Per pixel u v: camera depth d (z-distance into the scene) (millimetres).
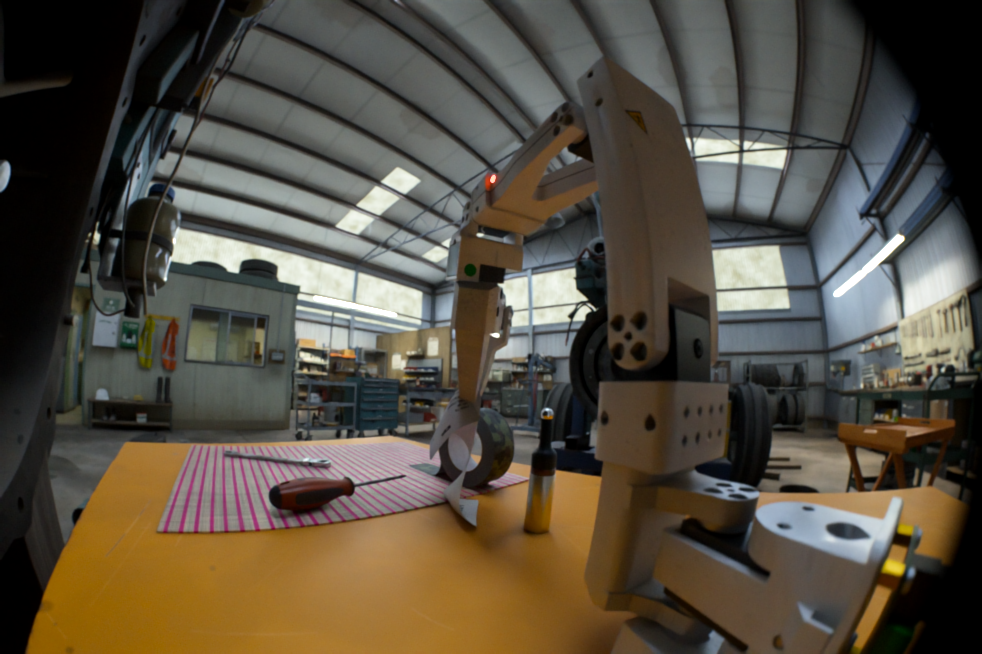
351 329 10360
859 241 1538
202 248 6955
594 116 97
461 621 115
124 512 149
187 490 220
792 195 3154
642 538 86
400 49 3694
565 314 9195
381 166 6592
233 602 105
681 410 77
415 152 6287
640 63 2718
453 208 8468
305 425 4397
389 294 11633
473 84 4543
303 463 364
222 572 126
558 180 178
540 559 170
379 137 5718
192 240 6737
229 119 4321
